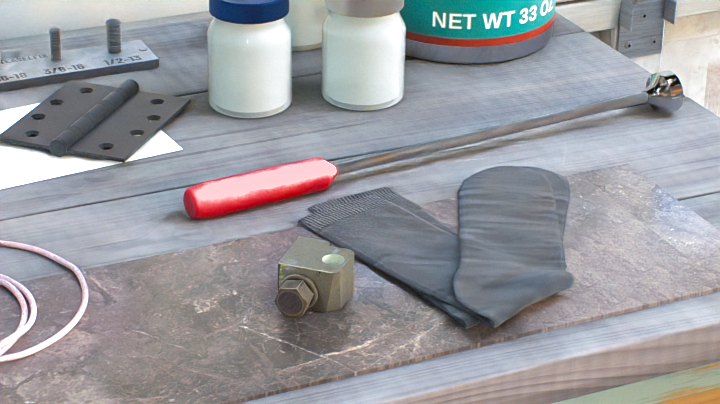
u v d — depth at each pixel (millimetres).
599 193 1225
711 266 1135
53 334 1045
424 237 1153
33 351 1024
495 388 1023
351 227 1164
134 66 1408
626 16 2366
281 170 1202
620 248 1154
